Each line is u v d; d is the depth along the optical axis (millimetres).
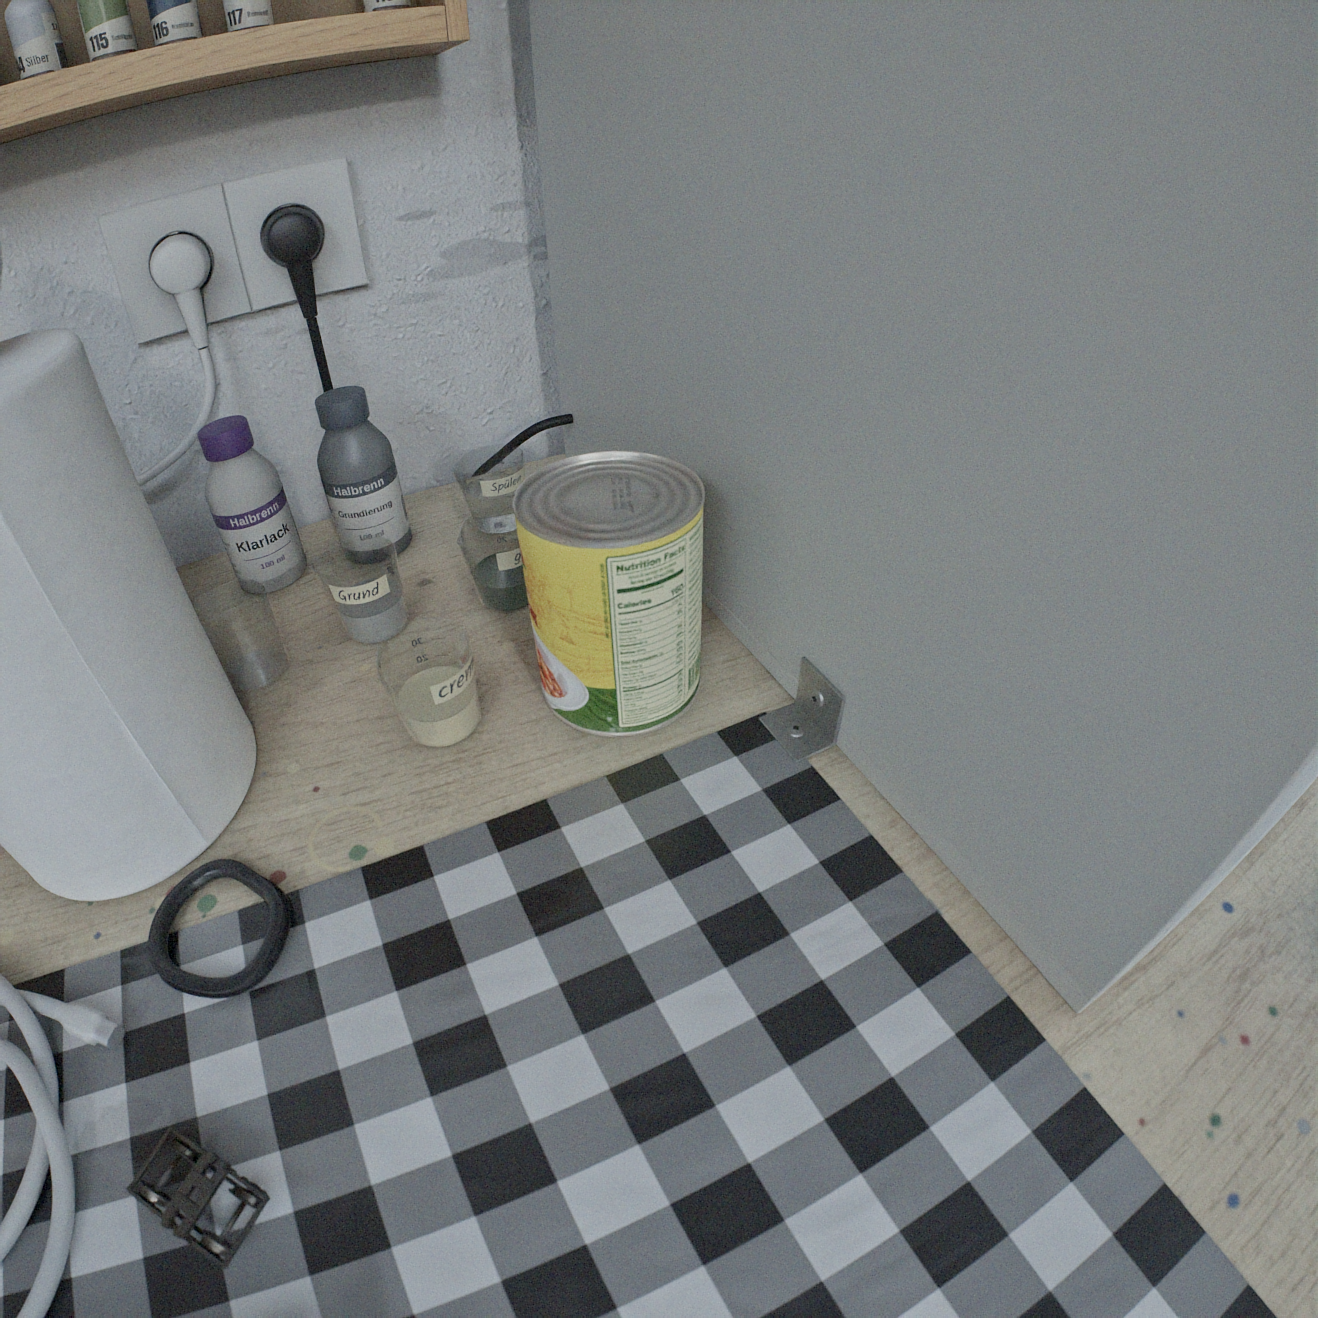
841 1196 181
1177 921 227
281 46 277
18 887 260
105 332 375
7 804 212
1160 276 127
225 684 298
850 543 265
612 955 247
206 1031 219
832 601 288
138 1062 207
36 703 200
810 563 294
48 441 182
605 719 321
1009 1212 171
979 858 249
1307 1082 183
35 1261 151
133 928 250
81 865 240
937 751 255
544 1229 176
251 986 232
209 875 264
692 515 274
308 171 372
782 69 200
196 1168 174
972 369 186
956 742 244
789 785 302
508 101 405
